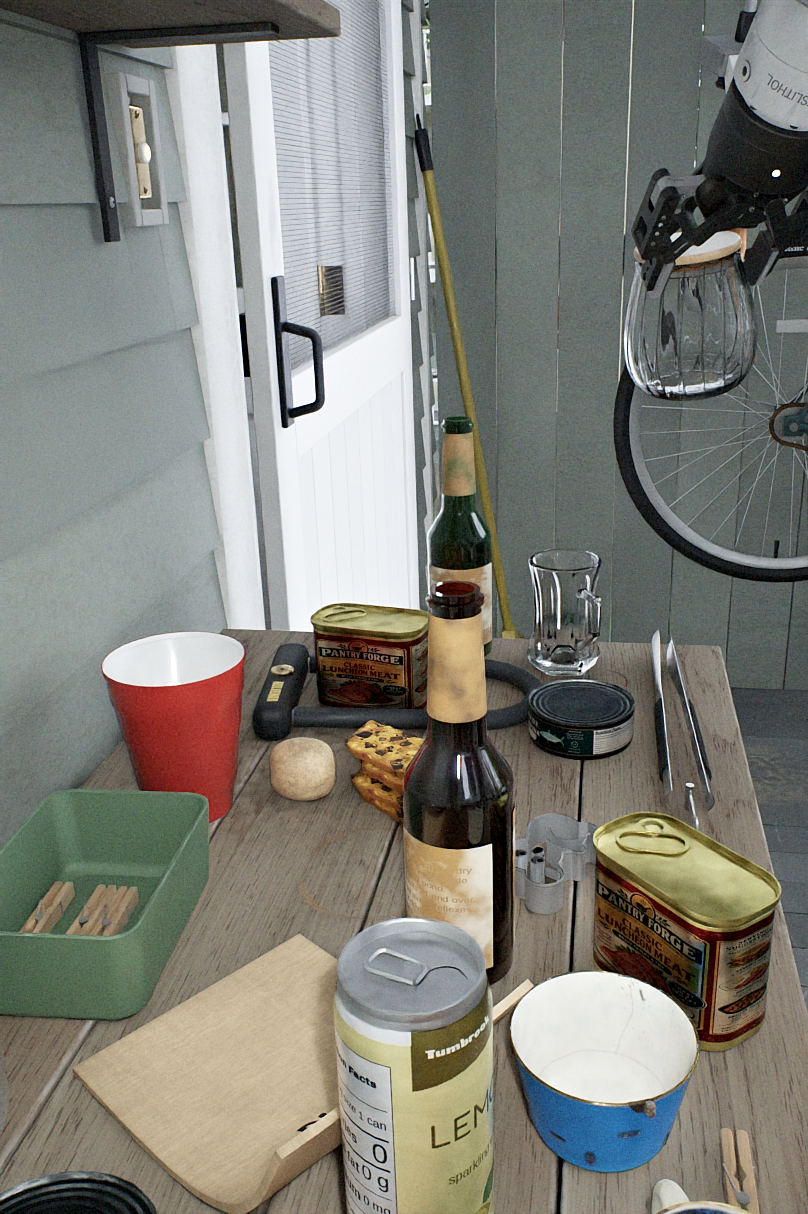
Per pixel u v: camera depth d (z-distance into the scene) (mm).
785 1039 569
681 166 2354
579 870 701
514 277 2492
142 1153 514
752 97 667
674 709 934
